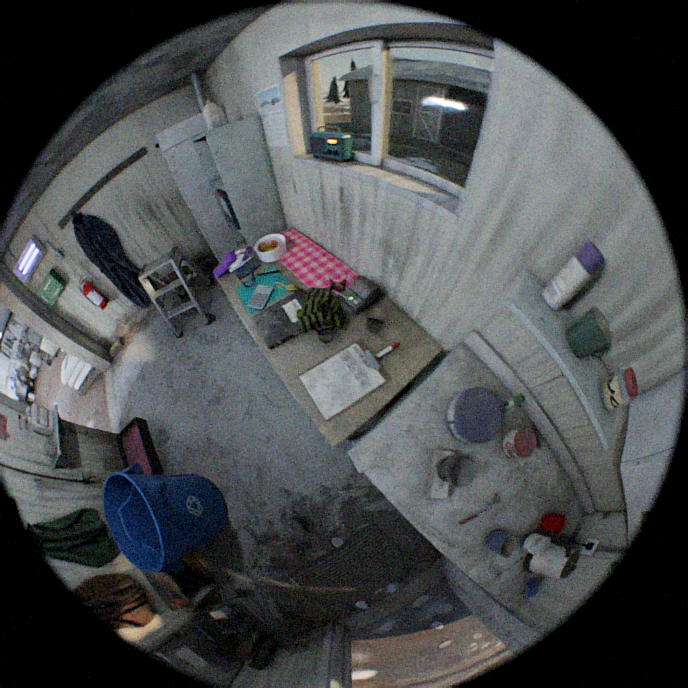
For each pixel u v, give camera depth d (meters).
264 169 0.921
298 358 0.879
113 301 1.560
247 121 0.595
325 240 1.105
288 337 0.904
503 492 0.461
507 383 0.604
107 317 1.593
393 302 0.981
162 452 1.370
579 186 0.108
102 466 0.920
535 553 0.245
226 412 1.529
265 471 1.331
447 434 0.576
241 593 0.747
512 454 0.479
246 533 1.112
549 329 0.276
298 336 0.924
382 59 0.174
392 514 1.157
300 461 1.360
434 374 0.664
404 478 0.532
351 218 0.806
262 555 1.031
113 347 1.800
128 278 1.515
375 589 0.868
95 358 1.531
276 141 0.718
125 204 1.006
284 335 0.896
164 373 1.704
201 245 2.039
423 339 0.887
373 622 0.684
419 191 0.498
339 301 0.942
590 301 0.224
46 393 1.635
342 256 1.081
